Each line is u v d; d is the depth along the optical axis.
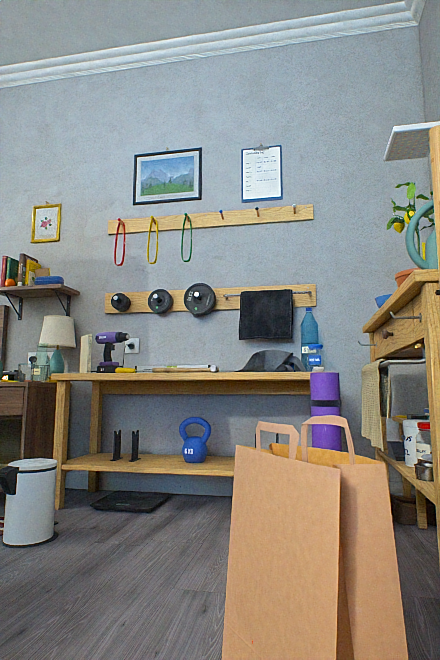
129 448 2.376
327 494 0.659
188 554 1.441
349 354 2.219
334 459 0.832
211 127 2.552
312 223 2.353
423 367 2.142
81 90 2.768
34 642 0.941
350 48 2.452
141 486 2.318
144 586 1.208
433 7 2.117
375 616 0.669
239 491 0.885
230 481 2.233
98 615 1.053
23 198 2.739
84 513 1.913
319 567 0.652
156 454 2.306
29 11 2.403
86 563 1.366
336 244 2.311
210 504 2.063
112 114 2.697
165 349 2.415
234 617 0.836
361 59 2.430
